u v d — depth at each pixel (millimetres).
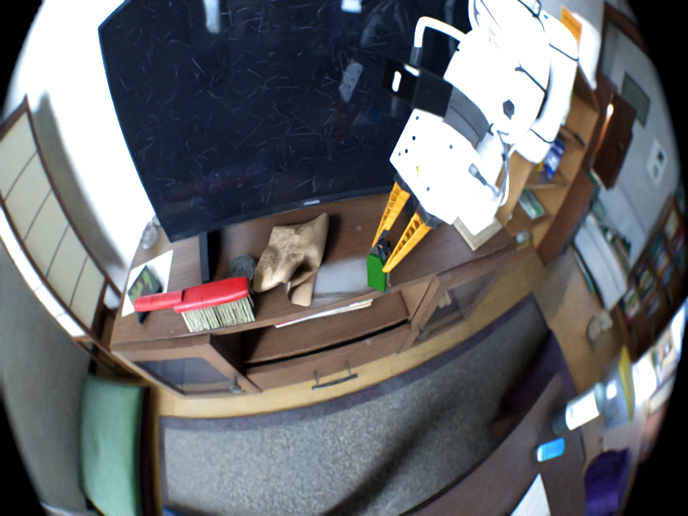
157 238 468
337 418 612
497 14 123
